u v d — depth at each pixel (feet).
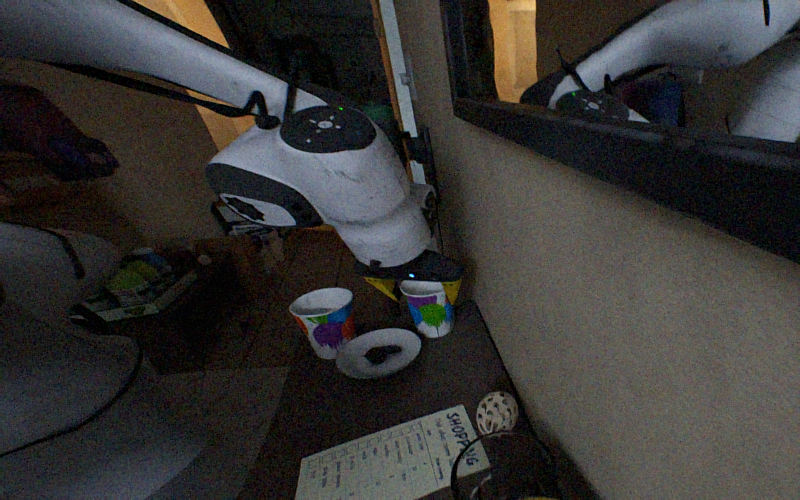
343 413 1.603
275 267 8.374
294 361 1.919
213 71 1.369
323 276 8.236
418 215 1.422
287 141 1.076
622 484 0.805
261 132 1.279
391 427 1.523
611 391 0.765
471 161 1.654
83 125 6.643
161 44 1.325
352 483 1.332
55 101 6.487
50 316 1.662
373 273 1.699
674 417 0.576
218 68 1.364
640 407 0.667
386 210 1.262
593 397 0.860
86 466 1.923
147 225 6.989
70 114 6.563
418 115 3.600
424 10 2.052
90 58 1.350
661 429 0.617
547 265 0.979
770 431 0.417
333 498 1.298
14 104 5.196
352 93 30.367
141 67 1.389
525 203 1.053
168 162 7.991
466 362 1.846
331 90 1.443
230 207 1.312
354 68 29.702
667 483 0.636
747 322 0.412
